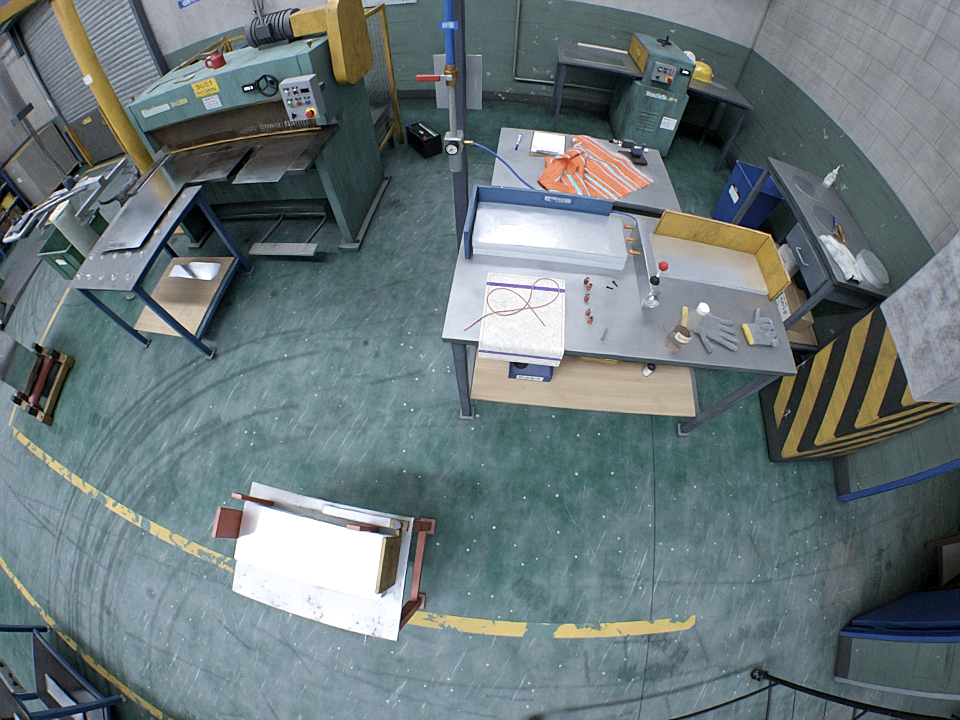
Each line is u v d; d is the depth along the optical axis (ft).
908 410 2.925
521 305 3.671
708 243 4.195
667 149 9.434
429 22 8.847
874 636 2.844
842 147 5.156
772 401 5.725
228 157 5.512
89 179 3.167
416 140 9.230
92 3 4.706
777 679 3.120
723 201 8.114
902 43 2.537
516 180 4.532
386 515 3.554
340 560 3.059
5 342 3.794
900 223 3.930
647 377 5.718
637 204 4.414
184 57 8.664
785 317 6.139
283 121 5.599
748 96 8.480
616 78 9.959
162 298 6.323
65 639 2.732
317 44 4.436
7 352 3.847
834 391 4.169
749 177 7.553
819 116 5.662
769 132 7.792
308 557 3.042
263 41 4.532
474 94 3.261
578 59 7.844
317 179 6.864
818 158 6.021
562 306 3.679
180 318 6.073
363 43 5.227
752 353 3.479
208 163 5.474
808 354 6.422
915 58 2.403
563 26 8.650
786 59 6.264
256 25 4.240
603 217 4.067
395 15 8.598
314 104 4.571
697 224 3.962
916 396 2.614
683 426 5.753
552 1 7.954
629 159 4.832
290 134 5.760
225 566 4.469
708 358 3.438
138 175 8.668
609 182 4.593
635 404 5.489
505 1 8.113
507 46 9.490
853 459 4.890
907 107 3.071
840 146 5.212
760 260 4.050
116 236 4.581
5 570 2.825
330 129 5.759
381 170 8.505
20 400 4.907
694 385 5.699
